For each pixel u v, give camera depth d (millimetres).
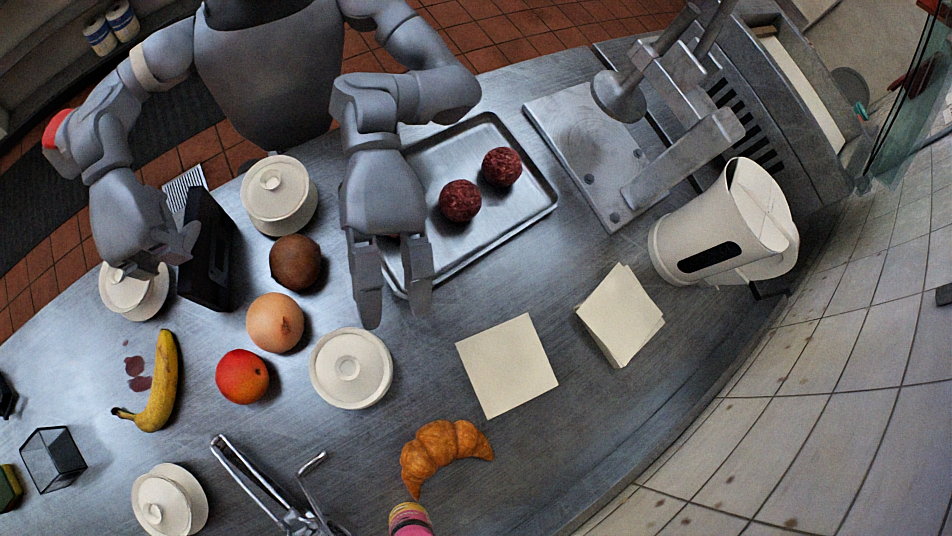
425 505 494
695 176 757
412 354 546
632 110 575
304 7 400
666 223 641
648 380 614
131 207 277
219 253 475
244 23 374
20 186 1121
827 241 719
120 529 363
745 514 288
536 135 685
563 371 587
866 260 504
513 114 687
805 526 217
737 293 707
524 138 678
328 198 576
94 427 398
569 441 560
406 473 476
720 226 503
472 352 564
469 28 1885
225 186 543
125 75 331
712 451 428
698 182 756
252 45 397
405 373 538
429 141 620
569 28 2059
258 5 369
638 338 603
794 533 220
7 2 612
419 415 527
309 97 528
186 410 451
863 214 658
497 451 535
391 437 511
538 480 536
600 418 580
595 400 586
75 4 947
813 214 858
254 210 487
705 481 383
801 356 457
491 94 689
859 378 314
